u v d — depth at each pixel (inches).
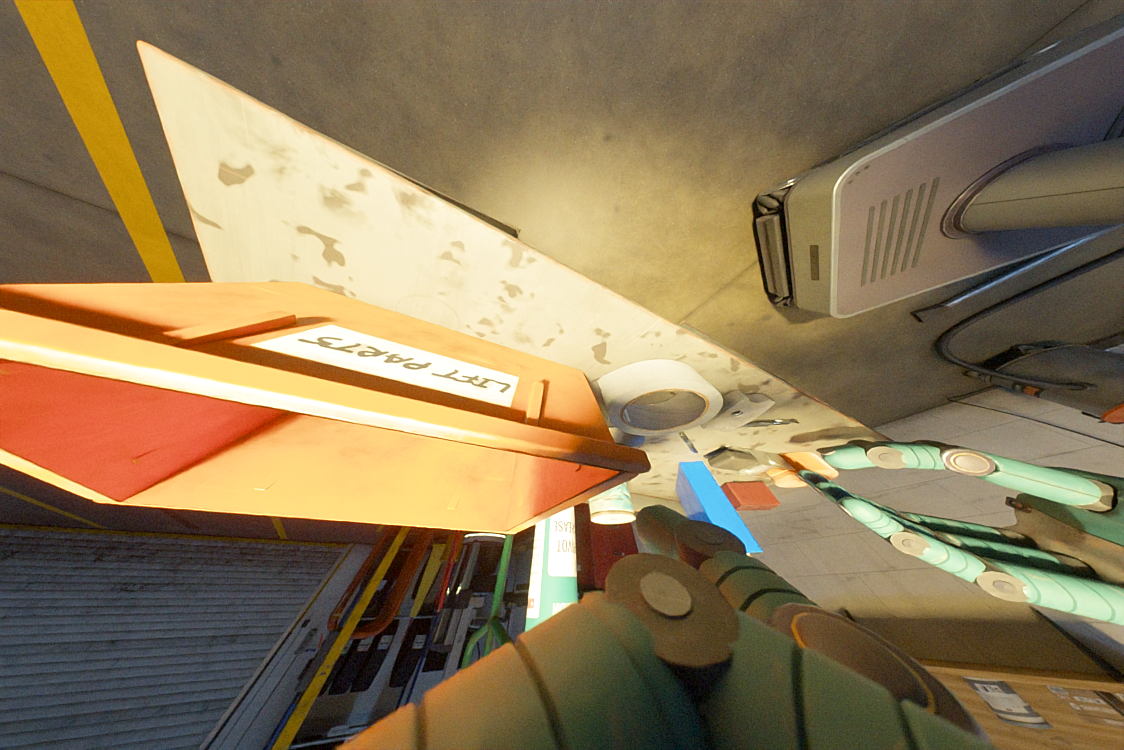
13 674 94.21
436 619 143.60
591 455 4.37
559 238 29.61
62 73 20.07
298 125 4.44
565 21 18.59
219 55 19.53
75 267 31.38
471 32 18.90
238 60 19.72
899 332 40.74
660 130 22.95
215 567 134.73
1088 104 15.40
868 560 52.81
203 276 32.44
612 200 26.89
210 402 6.14
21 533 117.72
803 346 42.72
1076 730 32.26
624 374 8.51
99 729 93.19
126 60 19.65
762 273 33.10
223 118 4.34
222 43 19.12
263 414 7.86
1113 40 13.64
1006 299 36.47
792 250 25.37
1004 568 7.41
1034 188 16.09
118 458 5.14
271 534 144.80
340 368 4.14
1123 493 7.25
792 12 18.43
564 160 24.41
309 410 3.15
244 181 4.98
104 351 2.61
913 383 50.47
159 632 113.30
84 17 18.21
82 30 18.60
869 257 22.12
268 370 3.20
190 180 4.96
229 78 20.38
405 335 6.10
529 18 18.48
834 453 10.18
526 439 4.02
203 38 18.94
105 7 17.92
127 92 20.86
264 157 4.72
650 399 10.50
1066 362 37.99
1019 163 17.00
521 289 6.76
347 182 5.01
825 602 54.24
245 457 7.24
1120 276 34.06
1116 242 30.76
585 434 5.29
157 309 3.72
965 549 8.41
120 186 25.44
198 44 19.14
